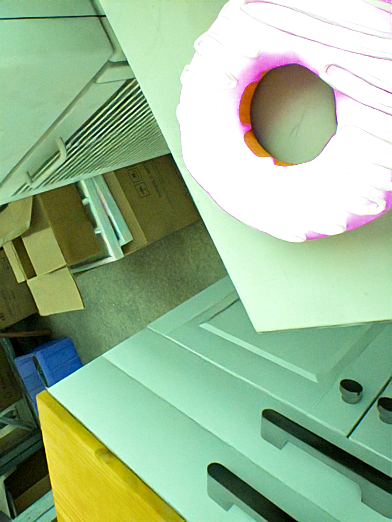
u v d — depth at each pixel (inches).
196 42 7.13
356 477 19.85
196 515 20.26
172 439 24.36
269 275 8.80
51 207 48.06
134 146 34.04
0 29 13.66
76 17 15.52
